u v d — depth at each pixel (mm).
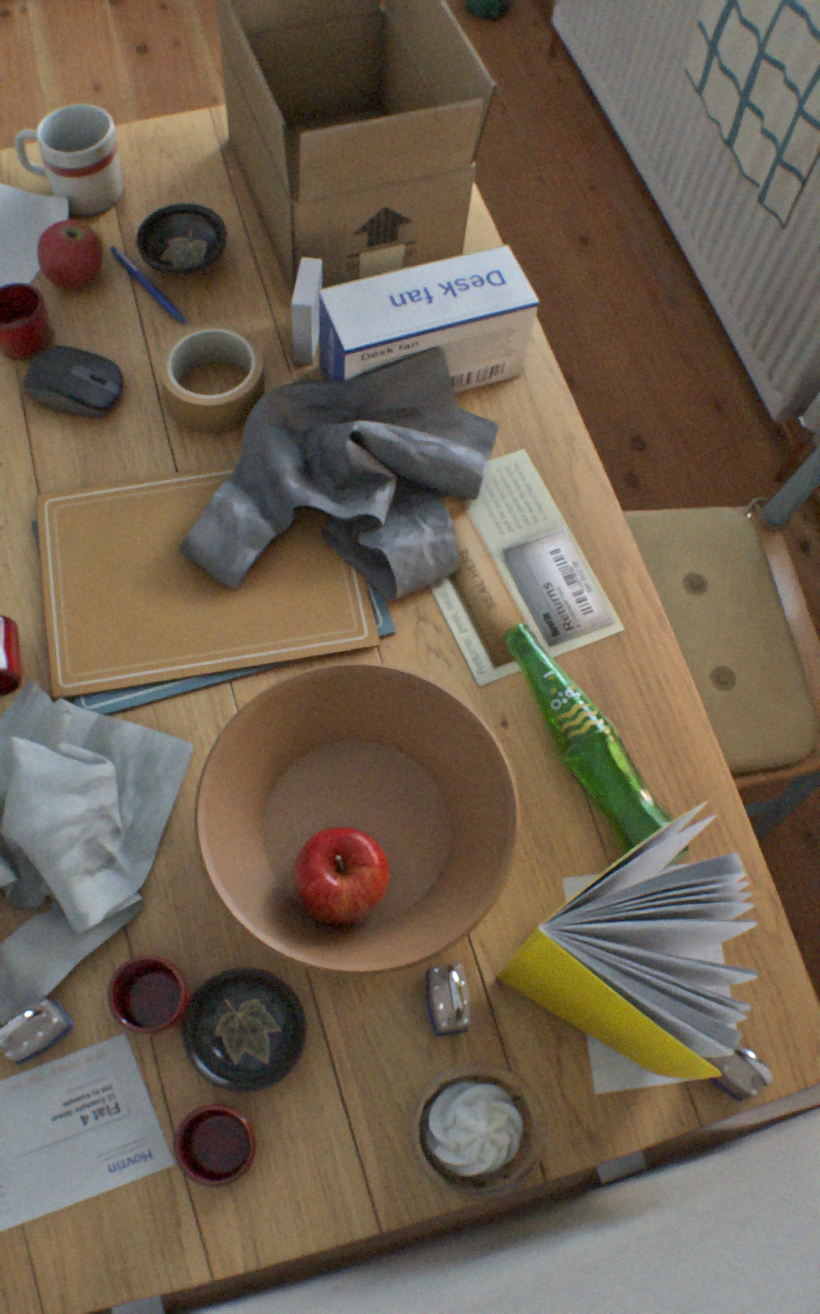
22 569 1018
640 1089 871
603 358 2069
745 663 1304
